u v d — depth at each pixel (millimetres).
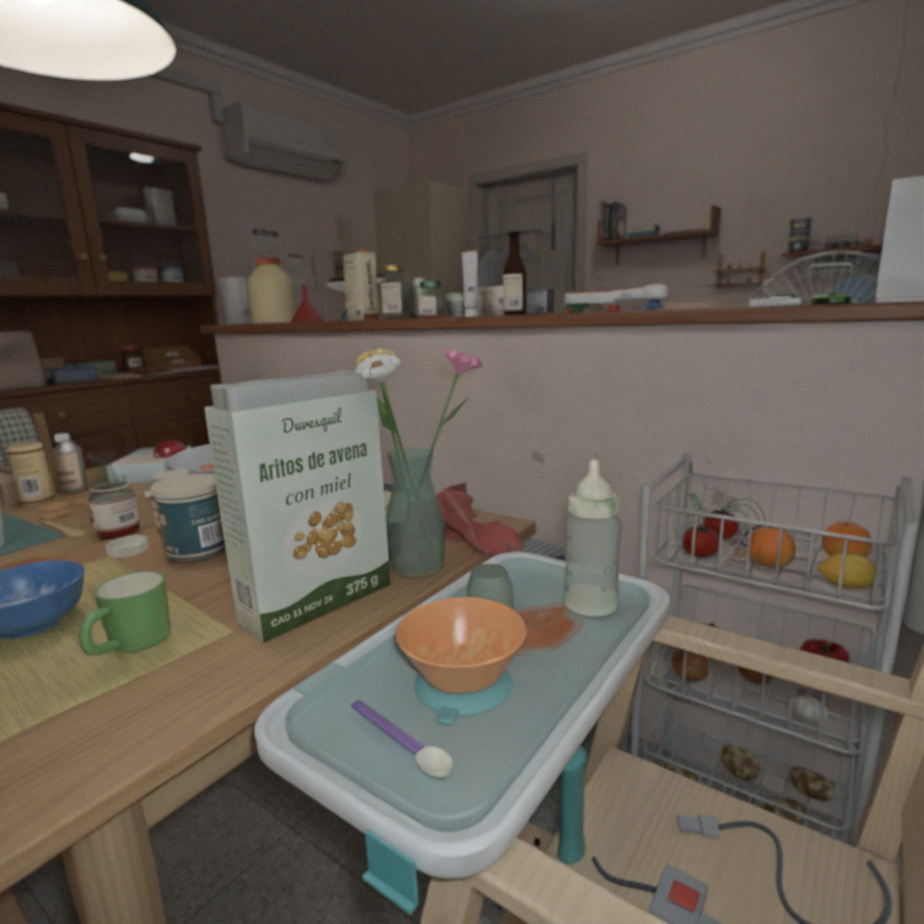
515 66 3626
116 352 2967
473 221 4362
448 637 594
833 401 1097
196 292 2987
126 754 501
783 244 3254
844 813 1149
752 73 3159
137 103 2917
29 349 2325
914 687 536
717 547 1082
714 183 3385
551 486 1504
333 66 3524
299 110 3687
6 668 631
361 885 1161
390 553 896
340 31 3096
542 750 477
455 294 1636
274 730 511
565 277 4178
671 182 3517
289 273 3774
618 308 1307
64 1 924
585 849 608
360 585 758
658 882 572
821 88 3002
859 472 1099
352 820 421
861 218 3027
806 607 1208
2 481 1226
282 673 607
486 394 1558
